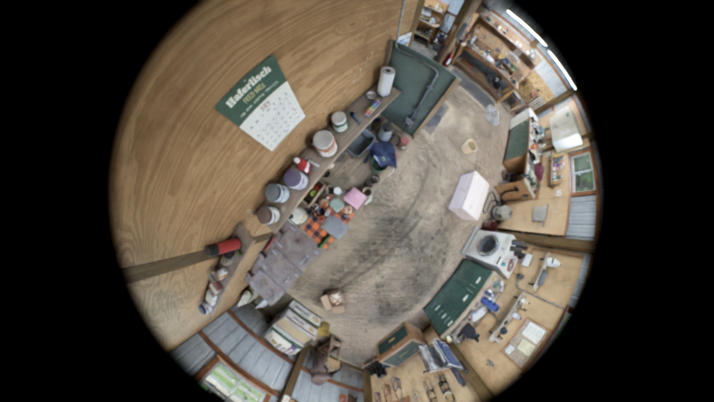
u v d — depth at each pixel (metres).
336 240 2.215
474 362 0.678
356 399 0.884
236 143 0.434
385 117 1.502
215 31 0.104
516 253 1.223
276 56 0.308
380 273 2.142
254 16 0.142
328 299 1.955
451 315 1.393
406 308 2.042
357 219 2.254
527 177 1.461
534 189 1.382
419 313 2.018
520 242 1.140
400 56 0.704
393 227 2.235
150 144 0.122
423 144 2.406
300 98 0.564
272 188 0.764
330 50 0.447
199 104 0.212
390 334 1.906
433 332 1.712
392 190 2.307
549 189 1.136
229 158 0.444
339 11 0.284
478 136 2.447
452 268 2.124
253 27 0.170
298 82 0.479
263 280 1.387
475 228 2.163
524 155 1.677
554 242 0.742
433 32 2.230
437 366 0.827
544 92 1.235
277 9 0.164
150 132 0.110
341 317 2.029
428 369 0.827
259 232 1.108
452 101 2.556
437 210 2.261
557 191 0.946
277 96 0.448
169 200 0.246
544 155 1.411
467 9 0.685
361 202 1.362
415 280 2.115
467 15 0.851
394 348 1.527
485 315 1.183
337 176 1.417
